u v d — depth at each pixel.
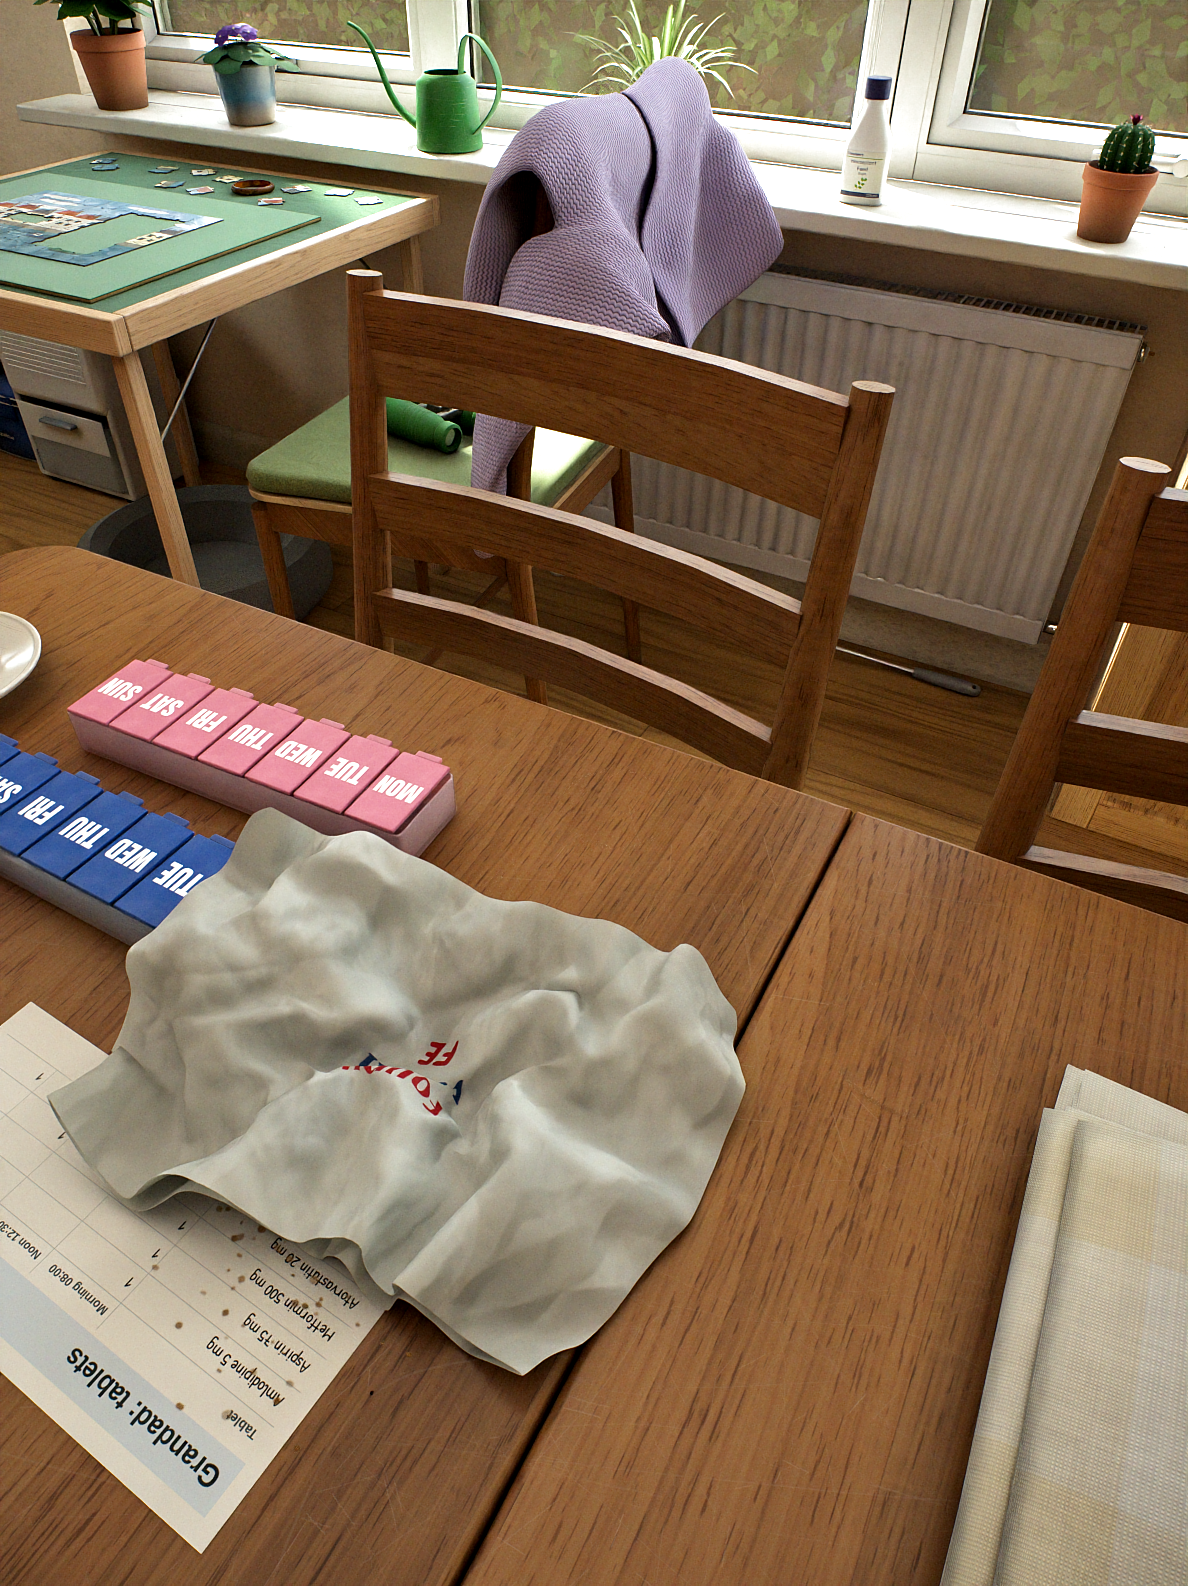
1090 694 1.574
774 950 0.474
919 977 0.463
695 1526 0.310
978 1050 0.435
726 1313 0.356
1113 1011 0.451
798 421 0.627
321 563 2.013
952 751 1.757
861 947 0.475
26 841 0.476
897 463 1.668
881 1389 0.339
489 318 0.715
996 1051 0.435
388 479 0.810
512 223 1.109
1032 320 1.459
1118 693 1.359
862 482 0.619
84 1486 0.315
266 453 1.495
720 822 0.535
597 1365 0.343
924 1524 0.311
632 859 0.515
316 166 1.935
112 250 1.445
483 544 0.813
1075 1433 0.310
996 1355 0.332
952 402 1.573
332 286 2.077
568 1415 0.332
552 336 0.700
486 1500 0.315
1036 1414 0.316
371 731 0.585
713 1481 0.319
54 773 0.512
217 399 2.411
